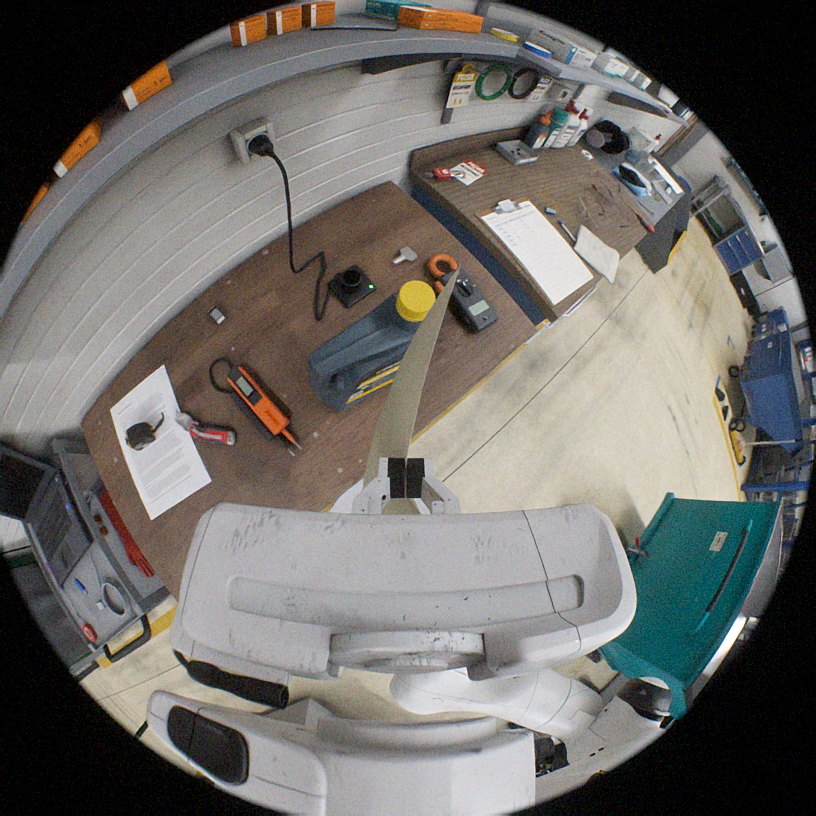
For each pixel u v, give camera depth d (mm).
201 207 431
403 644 77
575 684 288
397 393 267
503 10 194
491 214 720
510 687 302
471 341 685
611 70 269
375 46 151
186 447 582
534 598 100
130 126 103
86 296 349
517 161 757
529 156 795
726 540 747
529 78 482
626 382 1740
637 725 142
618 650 892
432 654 80
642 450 1694
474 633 87
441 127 611
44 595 401
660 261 1809
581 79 251
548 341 1693
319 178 578
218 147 333
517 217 730
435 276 681
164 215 375
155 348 599
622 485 1641
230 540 118
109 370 548
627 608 80
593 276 738
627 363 1762
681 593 789
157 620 1199
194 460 581
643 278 1923
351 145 531
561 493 1583
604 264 745
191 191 378
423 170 724
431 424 1548
